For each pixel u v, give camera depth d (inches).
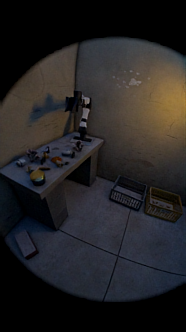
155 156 53.42
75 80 46.00
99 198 57.91
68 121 52.28
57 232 41.11
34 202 34.26
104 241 41.90
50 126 42.90
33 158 33.14
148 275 34.45
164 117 43.97
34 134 37.08
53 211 35.67
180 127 43.97
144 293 29.56
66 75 40.36
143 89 41.06
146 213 54.82
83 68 42.54
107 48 36.42
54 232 40.85
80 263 34.53
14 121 28.69
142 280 33.00
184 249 43.19
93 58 39.59
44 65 29.60
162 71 36.09
